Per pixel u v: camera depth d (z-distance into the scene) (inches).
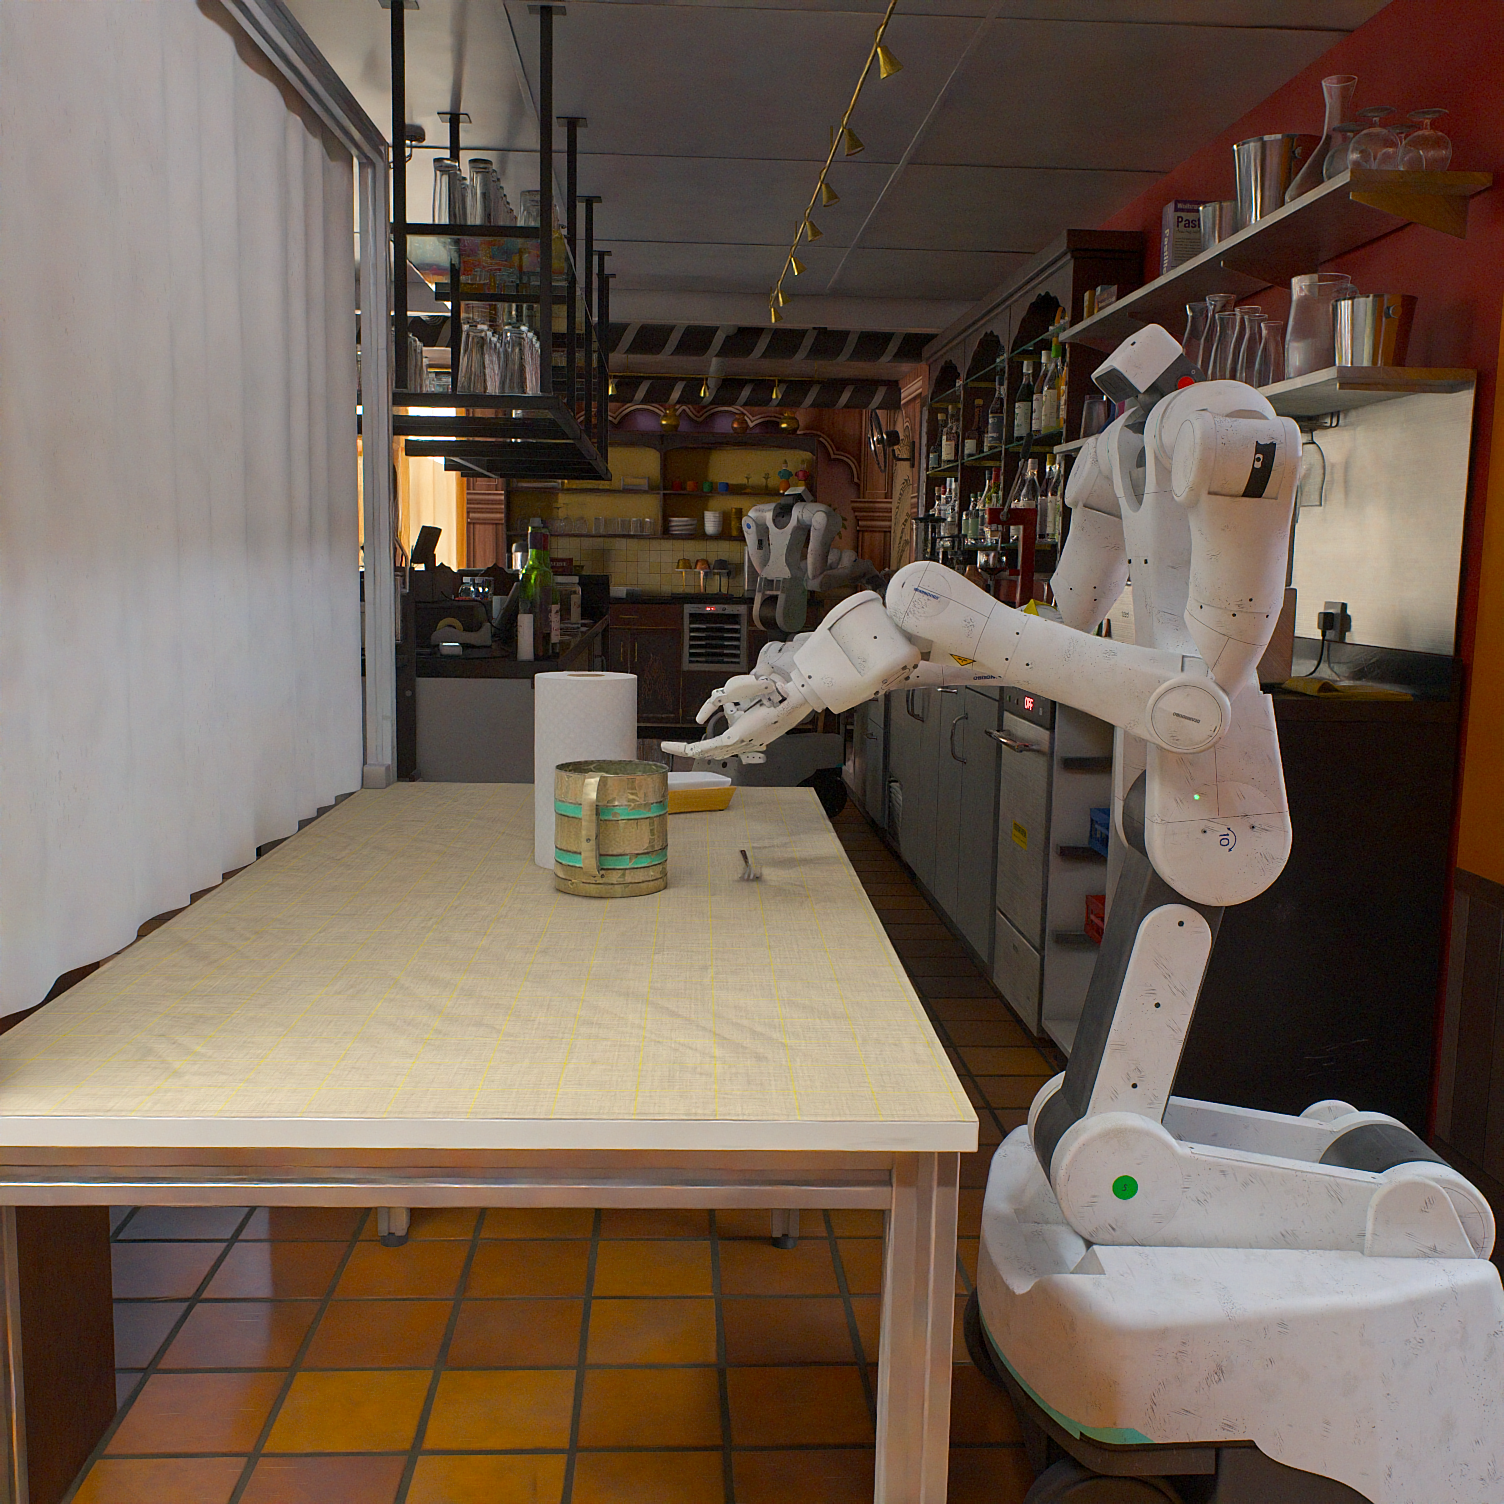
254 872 68.68
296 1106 39.87
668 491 375.67
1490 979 104.68
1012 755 146.86
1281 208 115.28
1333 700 107.29
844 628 63.44
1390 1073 111.28
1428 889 109.55
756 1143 39.65
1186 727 61.23
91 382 52.02
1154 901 68.01
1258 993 109.93
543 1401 80.91
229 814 68.62
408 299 254.46
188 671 63.26
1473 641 107.51
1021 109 151.48
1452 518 108.79
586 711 69.18
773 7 124.77
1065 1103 71.80
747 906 63.80
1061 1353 63.89
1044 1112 73.10
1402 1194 66.75
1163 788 65.56
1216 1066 110.50
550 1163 39.95
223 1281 93.50
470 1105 40.18
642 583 387.15
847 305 260.15
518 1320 89.46
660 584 387.42
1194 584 60.05
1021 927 142.32
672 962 54.75
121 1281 93.20
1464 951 108.20
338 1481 73.62
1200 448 56.76
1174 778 65.49
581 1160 39.97
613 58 138.30
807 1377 83.72
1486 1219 67.97
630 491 375.19
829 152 168.78
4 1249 40.95
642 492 375.38
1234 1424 62.33
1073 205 191.49
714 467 384.25
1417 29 116.67
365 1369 83.85
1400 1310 63.93
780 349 284.39
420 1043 45.18
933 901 199.89
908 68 139.55
